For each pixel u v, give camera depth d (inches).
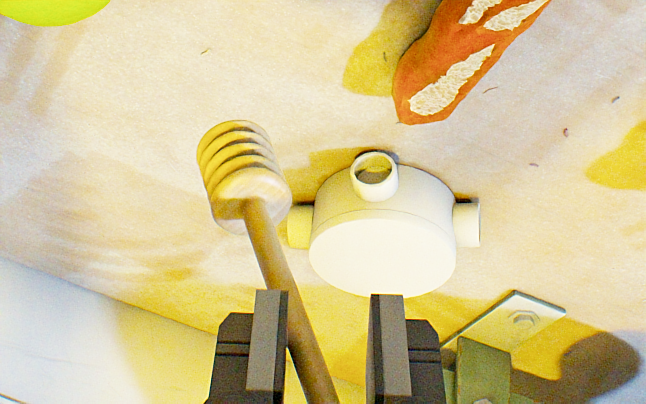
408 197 25.96
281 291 10.06
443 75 22.92
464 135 25.74
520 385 33.25
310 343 10.28
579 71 24.08
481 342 31.34
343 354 32.71
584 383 32.95
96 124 26.48
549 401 33.82
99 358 30.65
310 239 26.68
